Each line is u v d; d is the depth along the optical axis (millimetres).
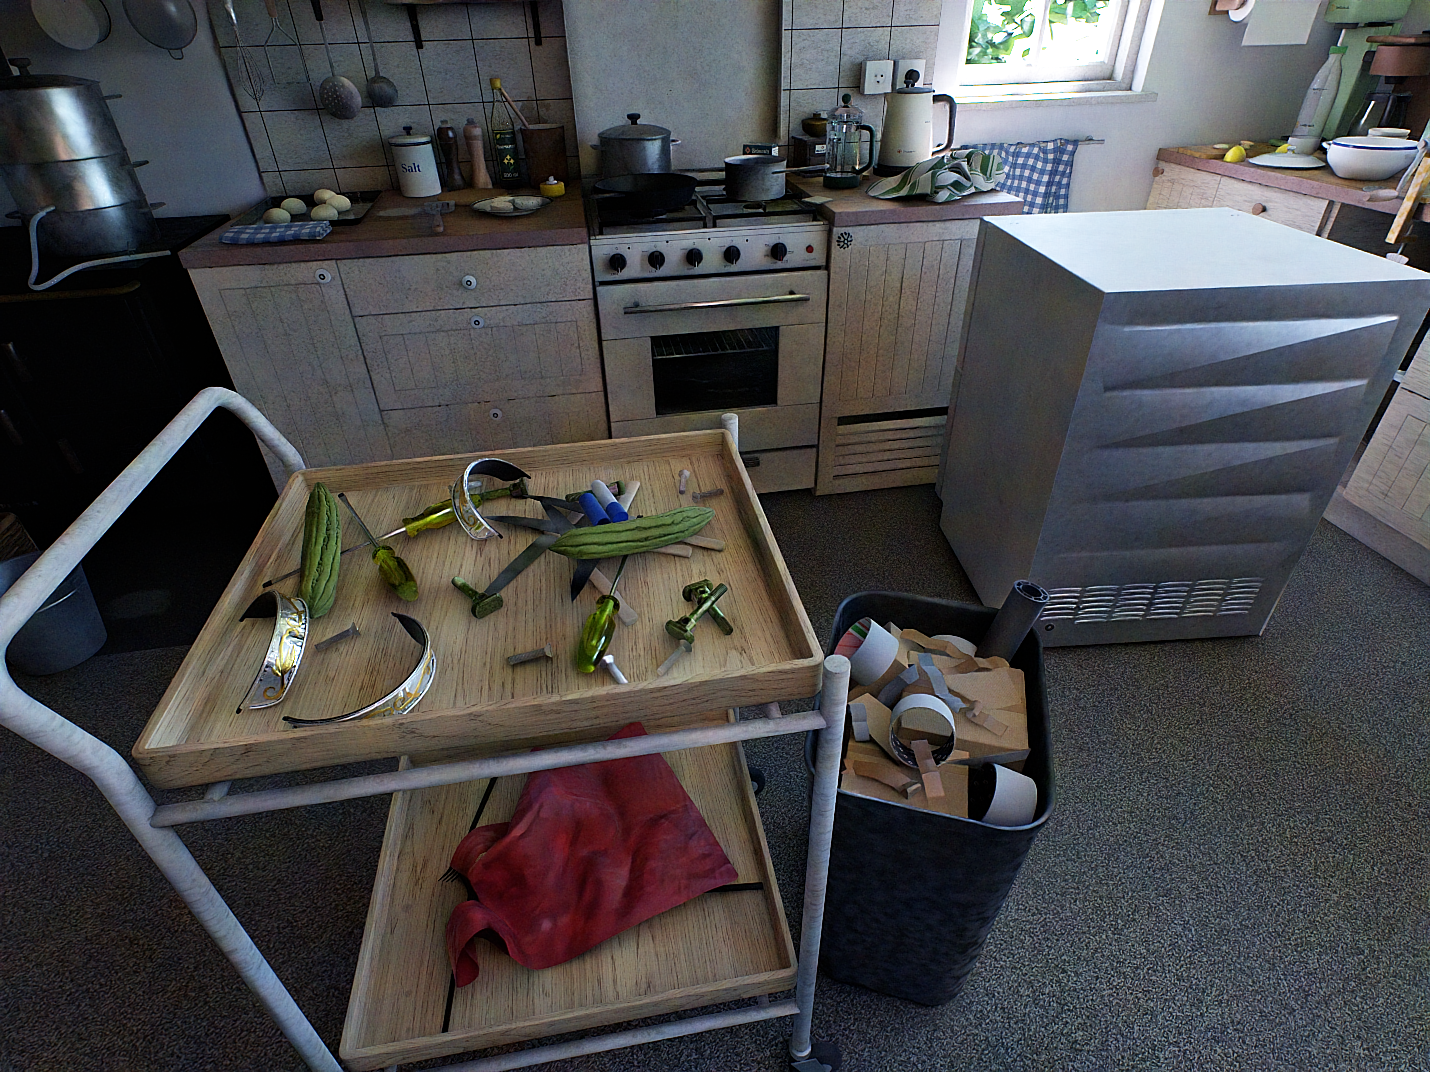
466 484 851
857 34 2222
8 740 1614
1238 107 2530
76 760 530
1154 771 1481
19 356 1742
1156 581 1654
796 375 2081
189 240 1946
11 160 1683
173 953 1233
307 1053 797
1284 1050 1082
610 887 1024
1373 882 1285
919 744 952
